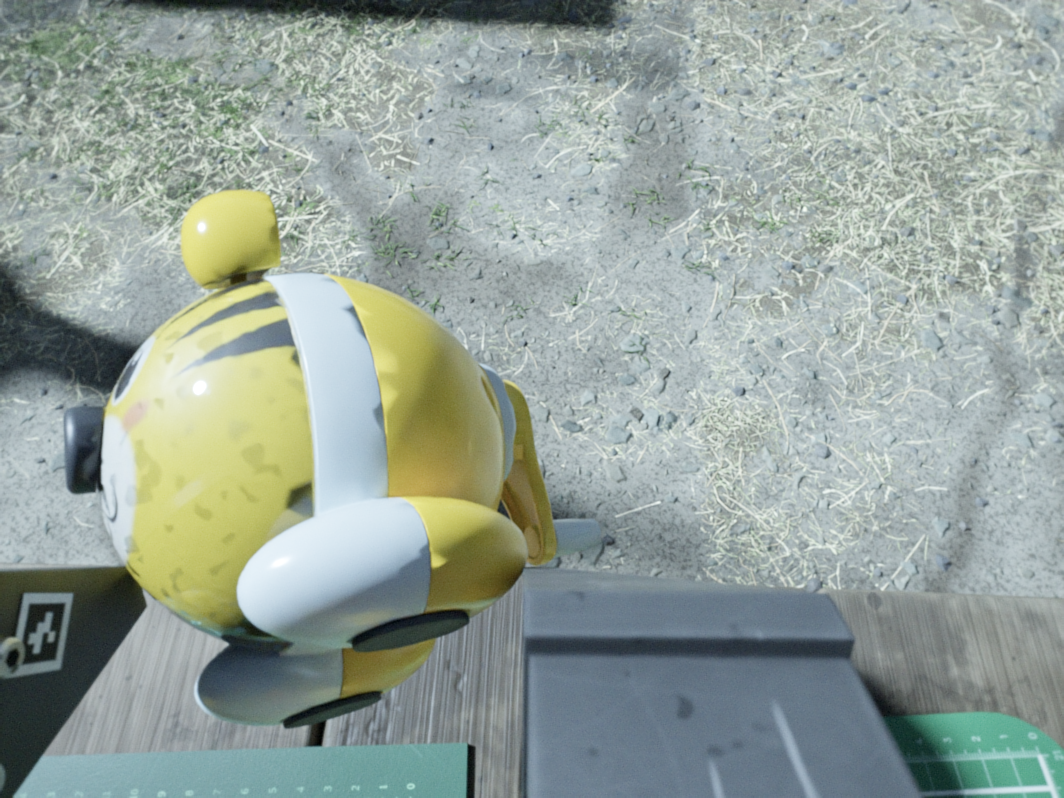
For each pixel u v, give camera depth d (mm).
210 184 1547
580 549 193
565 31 1759
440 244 1446
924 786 252
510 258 1422
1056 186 1462
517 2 1821
